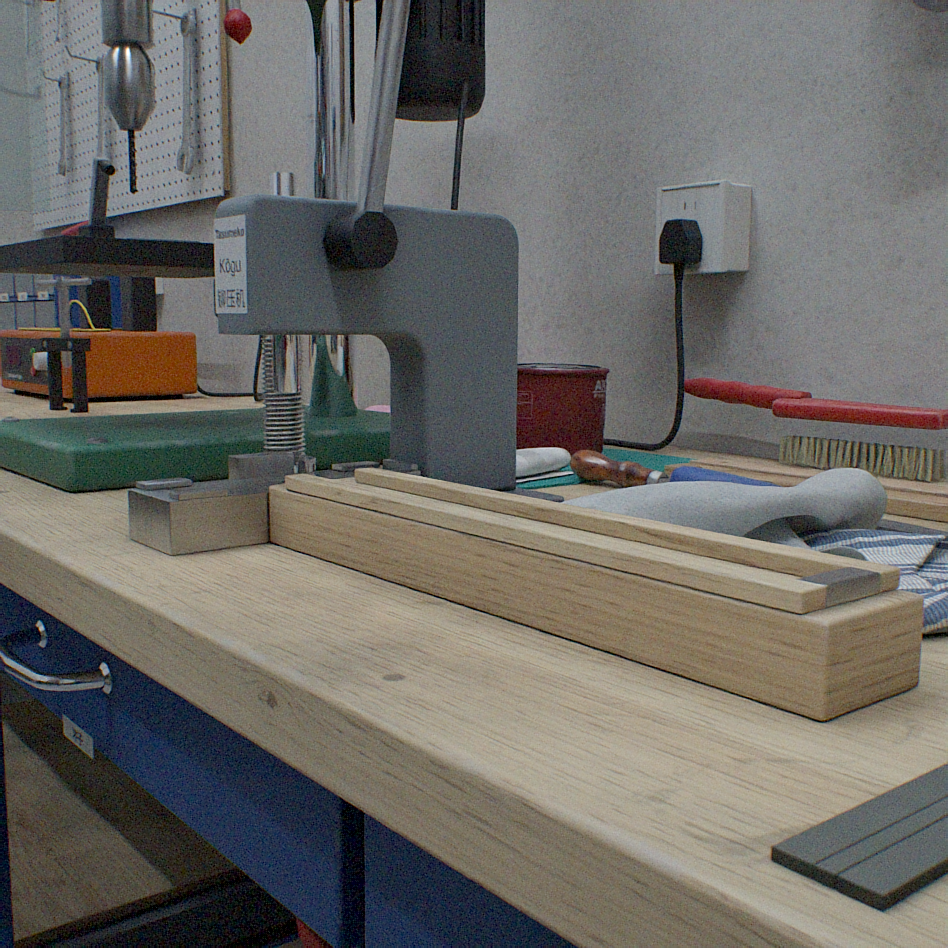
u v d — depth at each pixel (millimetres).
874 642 370
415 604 506
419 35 1073
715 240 1054
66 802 1712
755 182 1063
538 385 989
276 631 460
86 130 2331
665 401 1174
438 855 341
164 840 1589
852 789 307
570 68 1244
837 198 996
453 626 469
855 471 613
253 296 628
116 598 538
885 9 945
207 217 1980
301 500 609
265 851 558
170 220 2103
